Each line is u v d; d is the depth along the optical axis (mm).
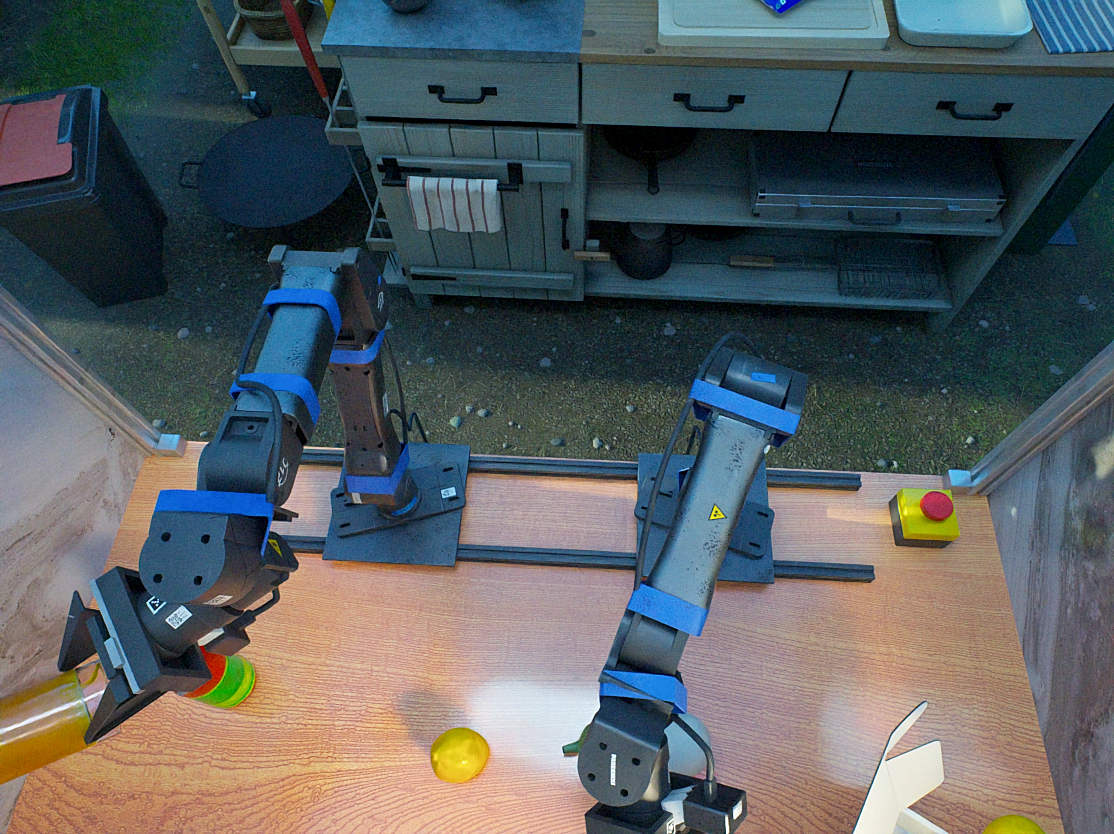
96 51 2751
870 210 1759
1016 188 1720
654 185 1773
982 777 919
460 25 1438
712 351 668
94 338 2157
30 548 928
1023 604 990
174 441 1134
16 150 1815
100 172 1883
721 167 1881
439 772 885
